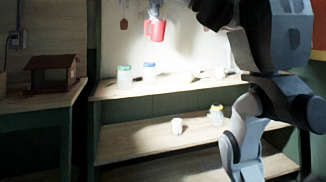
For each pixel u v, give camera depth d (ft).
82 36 4.495
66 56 3.705
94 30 4.668
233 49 2.643
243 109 2.550
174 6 5.180
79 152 4.228
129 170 4.463
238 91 5.689
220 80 4.202
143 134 4.099
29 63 3.468
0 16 4.069
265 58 2.155
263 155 4.886
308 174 4.712
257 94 2.398
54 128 4.309
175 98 5.136
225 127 4.316
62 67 3.450
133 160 4.742
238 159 2.803
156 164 4.643
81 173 4.214
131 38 4.809
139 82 4.180
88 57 4.594
